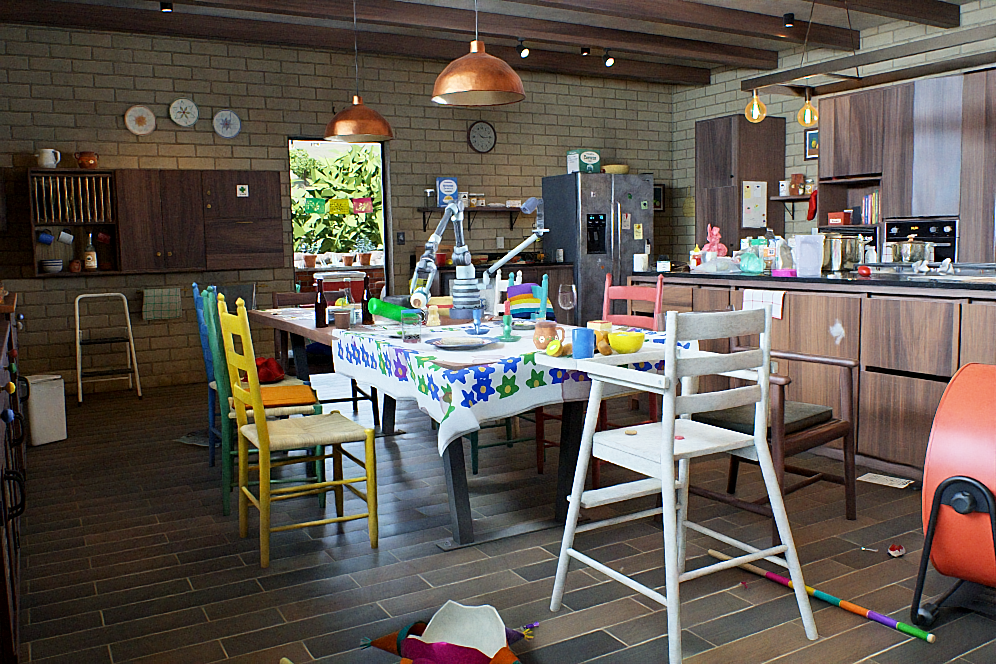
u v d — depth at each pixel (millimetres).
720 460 4273
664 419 2181
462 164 8135
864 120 6543
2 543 1823
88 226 6540
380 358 3049
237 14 6311
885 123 6384
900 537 3118
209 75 6909
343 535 3297
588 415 2458
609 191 8151
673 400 2169
